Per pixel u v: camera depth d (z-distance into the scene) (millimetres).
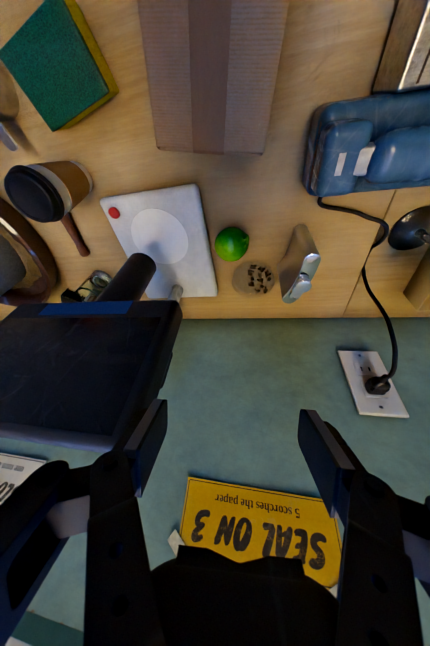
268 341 459
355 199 297
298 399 363
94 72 219
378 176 189
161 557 258
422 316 432
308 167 243
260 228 346
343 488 72
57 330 181
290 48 210
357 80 219
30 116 280
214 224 352
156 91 173
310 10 193
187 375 432
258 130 180
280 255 377
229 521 269
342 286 406
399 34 178
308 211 317
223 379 413
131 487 64
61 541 67
